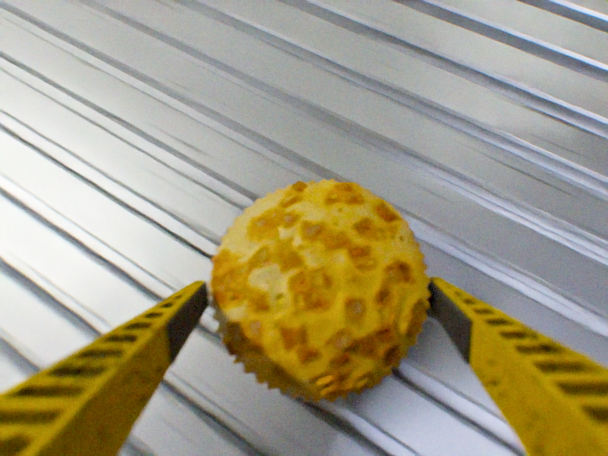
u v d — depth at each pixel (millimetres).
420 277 149
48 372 91
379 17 227
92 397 80
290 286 140
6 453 69
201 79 226
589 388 83
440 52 217
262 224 153
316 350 136
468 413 174
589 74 213
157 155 228
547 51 214
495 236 184
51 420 78
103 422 84
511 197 189
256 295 142
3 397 81
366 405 168
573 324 170
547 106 207
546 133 197
